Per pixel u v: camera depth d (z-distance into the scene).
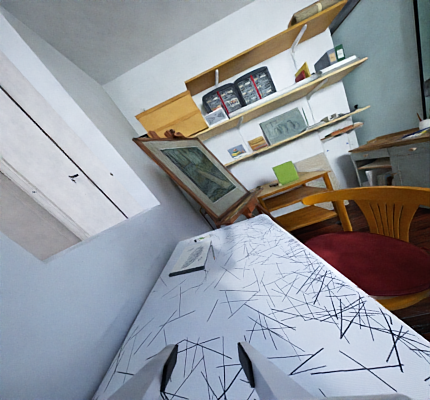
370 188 0.597
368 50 1.200
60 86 0.843
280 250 0.451
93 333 0.363
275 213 1.975
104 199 1.176
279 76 1.419
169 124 1.285
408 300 0.428
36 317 0.300
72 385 0.292
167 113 1.260
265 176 1.786
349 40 1.269
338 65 1.173
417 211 1.244
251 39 1.319
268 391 0.053
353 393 0.167
